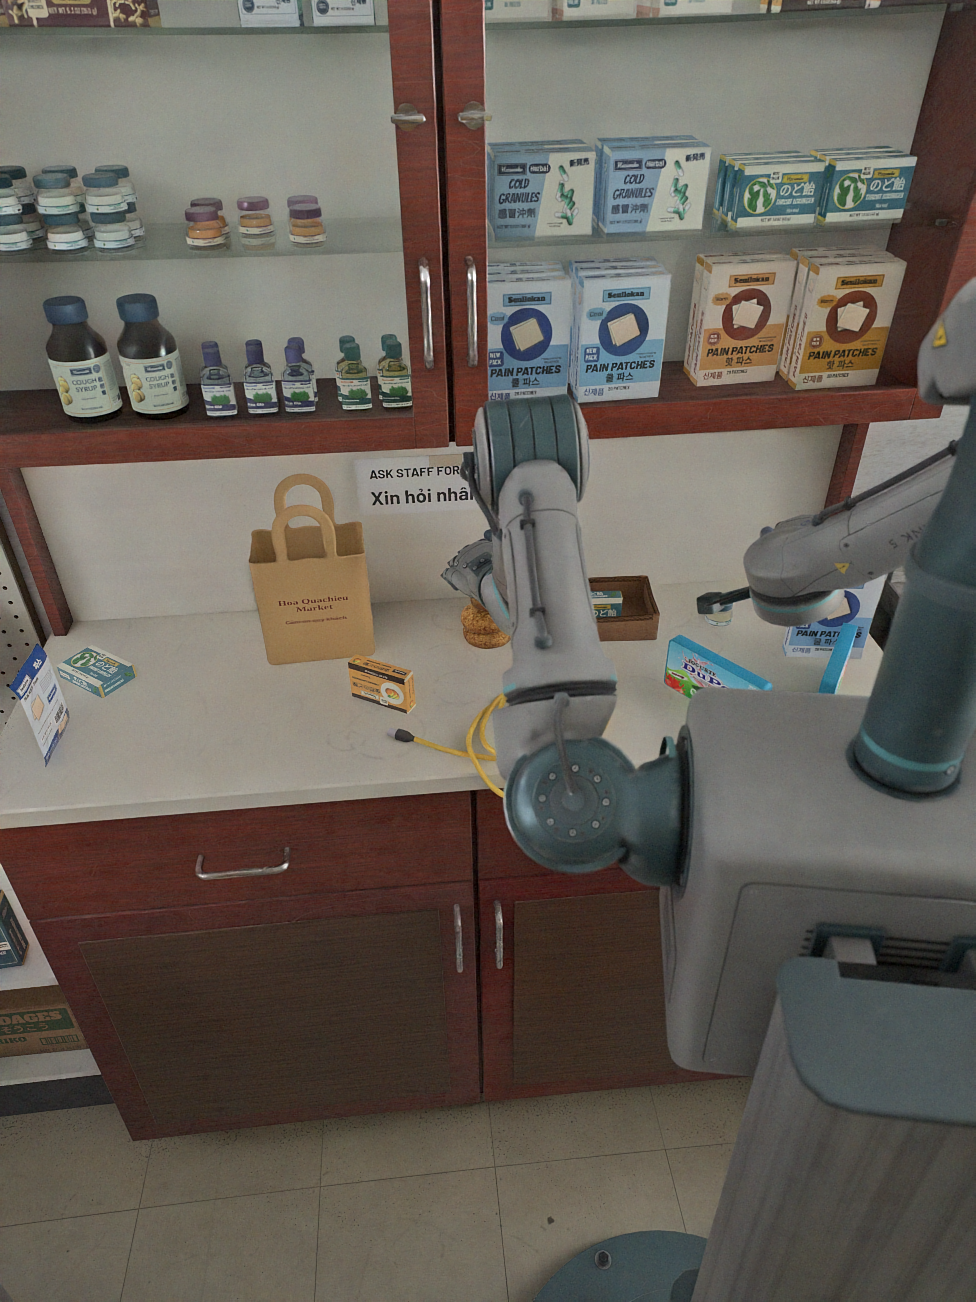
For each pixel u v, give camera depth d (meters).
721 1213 0.676
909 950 0.570
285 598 1.264
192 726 1.223
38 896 1.212
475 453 0.741
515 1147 1.665
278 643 1.306
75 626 1.415
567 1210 1.582
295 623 1.291
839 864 0.540
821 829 0.554
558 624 0.673
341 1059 1.505
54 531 1.332
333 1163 1.649
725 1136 1.676
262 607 1.266
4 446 1.049
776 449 1.362
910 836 0.549
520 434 0.720
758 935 0.578
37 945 1.526
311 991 1.389
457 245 0.967
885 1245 0.557
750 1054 0.655
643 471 1.362
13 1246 1.560
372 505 1.352
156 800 1.118
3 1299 1.050
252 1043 1.454
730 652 1.336
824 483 1.404
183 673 1.316
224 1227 1.572
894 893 0.543
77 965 1.303
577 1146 1.665
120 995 1.349
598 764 0.636
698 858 0.580
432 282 0.986
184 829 1.166
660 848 0.625
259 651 1.356
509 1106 1.723
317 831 1.191
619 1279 1.461
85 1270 1.529
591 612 0.691
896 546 0.730
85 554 1.358
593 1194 1.601
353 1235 1.558
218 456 1.079
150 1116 1.552
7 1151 1.681
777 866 0.544
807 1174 0.524
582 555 0.709
